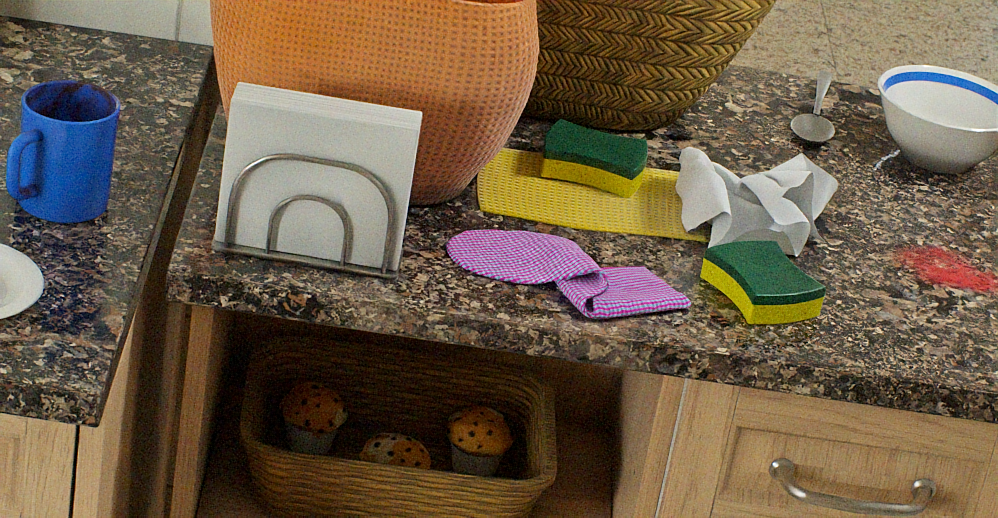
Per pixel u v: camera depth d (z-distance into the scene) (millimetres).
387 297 2009
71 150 2017
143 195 2117
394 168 1998
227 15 2084
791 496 2108
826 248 2203
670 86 2311
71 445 1907
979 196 2347
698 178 2165
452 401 2355
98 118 2079
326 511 2210
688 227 2180
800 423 2067
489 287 2049
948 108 2441
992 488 2091
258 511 2225
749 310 2058
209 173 2148
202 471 2217
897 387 2026
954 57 5135
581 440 2411
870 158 2382
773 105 2454
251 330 2400
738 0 2256
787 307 2063
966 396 2028
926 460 2089
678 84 2312
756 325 2062
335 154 1995
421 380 2348
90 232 2048
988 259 2234
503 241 2112
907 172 2368
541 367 2410
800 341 2050
